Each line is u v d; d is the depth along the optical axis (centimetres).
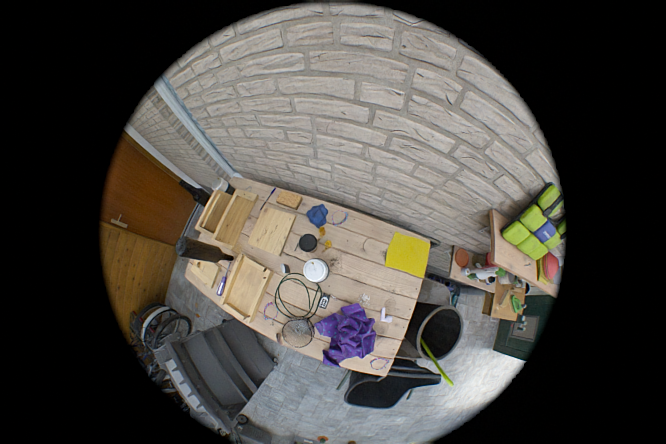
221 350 84.6
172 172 119.0
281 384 114.4
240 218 59.3
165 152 85.7
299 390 112.5
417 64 13.7
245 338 108.4
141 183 82.8
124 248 72.2
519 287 55.0
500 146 17.6
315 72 21.5
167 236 139.4
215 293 53.9
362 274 56.5
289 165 61.5
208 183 139.0
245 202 59.4
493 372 91.8
